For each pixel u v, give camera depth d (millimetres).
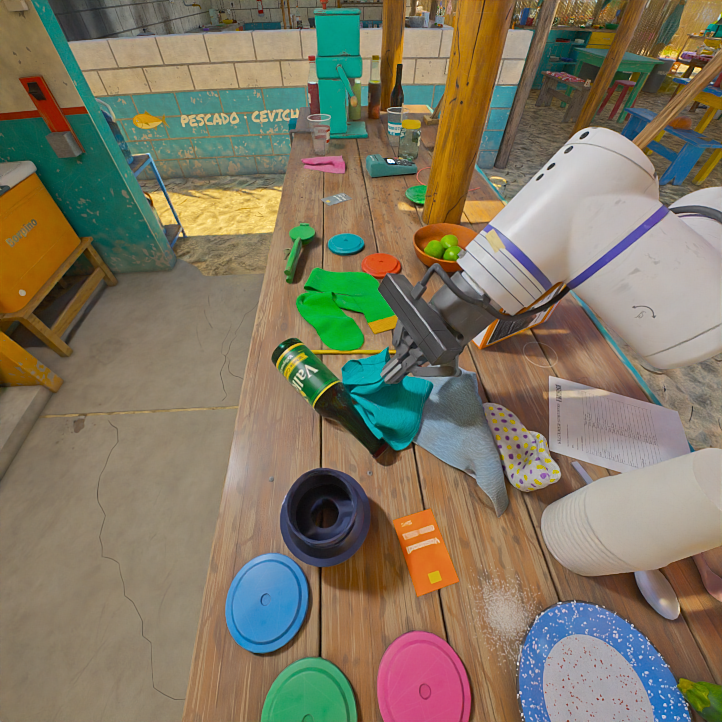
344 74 1125
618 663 308
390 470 441
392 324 616
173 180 3233
